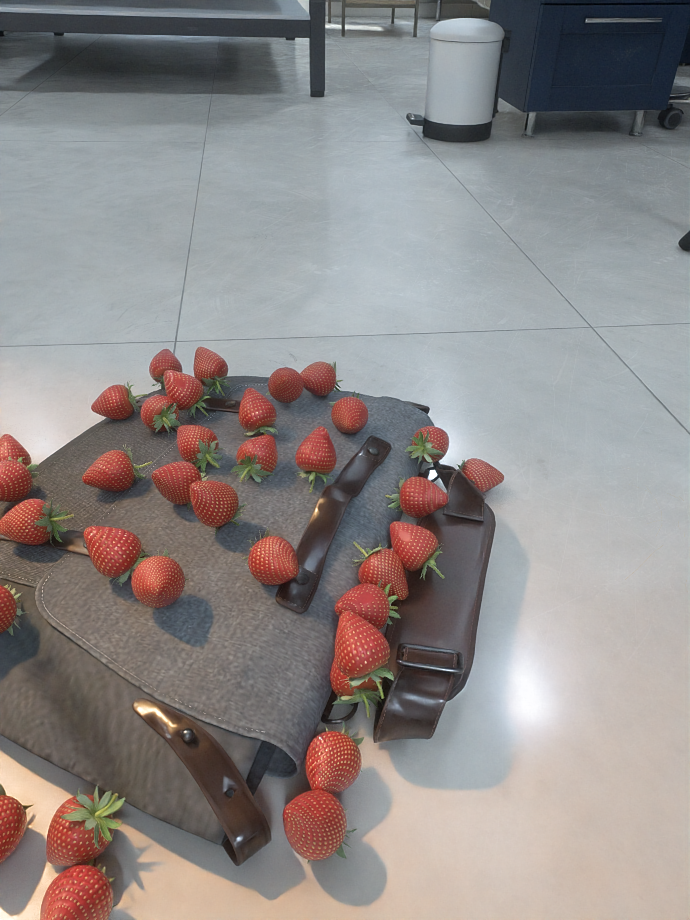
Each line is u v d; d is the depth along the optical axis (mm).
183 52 3387
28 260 1236
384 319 1077
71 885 391
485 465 721
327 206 1526
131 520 606
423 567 577
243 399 698
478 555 607
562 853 450
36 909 420
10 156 1788
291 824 414
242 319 1067
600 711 532
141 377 920
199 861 441
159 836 453
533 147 1991
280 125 2163
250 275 1206
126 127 2087
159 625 517
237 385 799
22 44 3429
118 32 2375
